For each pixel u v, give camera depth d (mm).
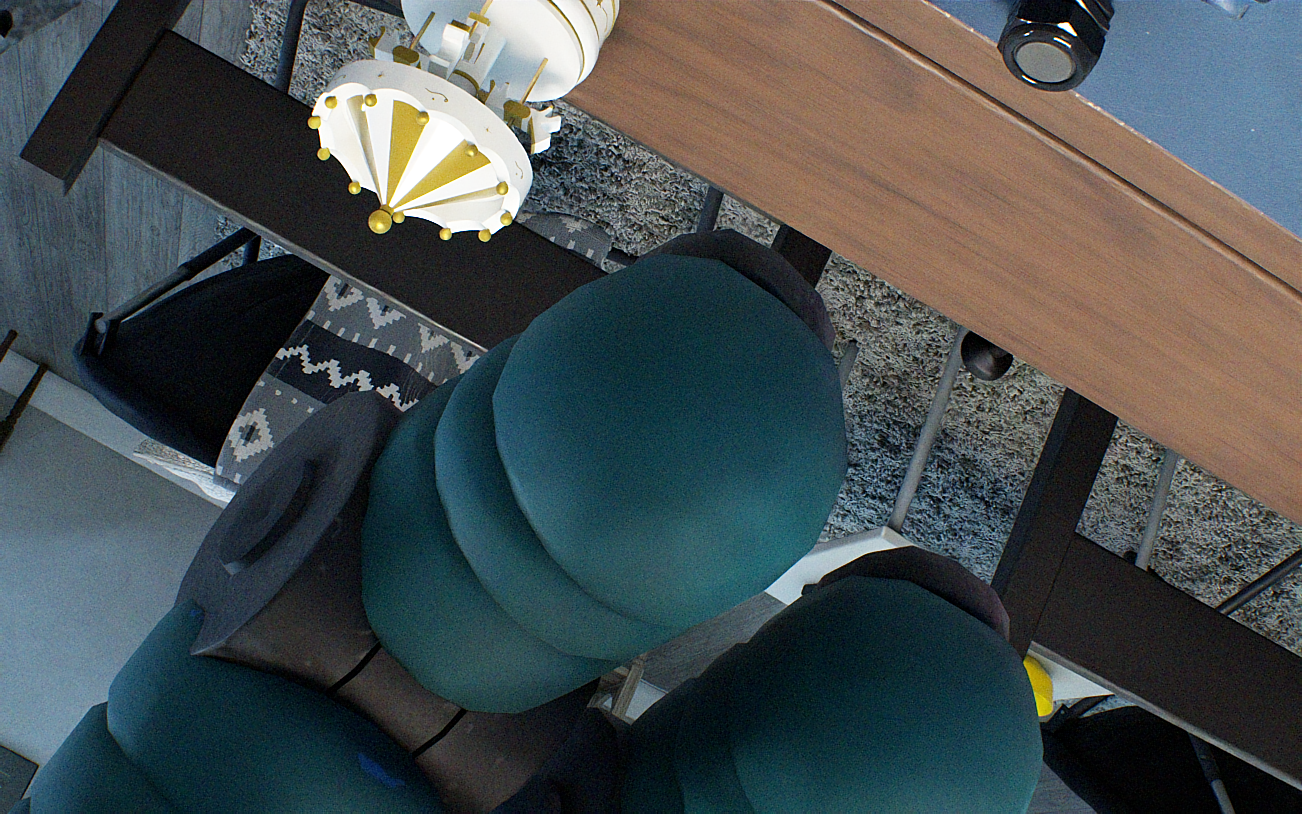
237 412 1733
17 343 4343
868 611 64
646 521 56
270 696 62
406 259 835
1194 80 560
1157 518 2148
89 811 61
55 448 4403
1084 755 2295
